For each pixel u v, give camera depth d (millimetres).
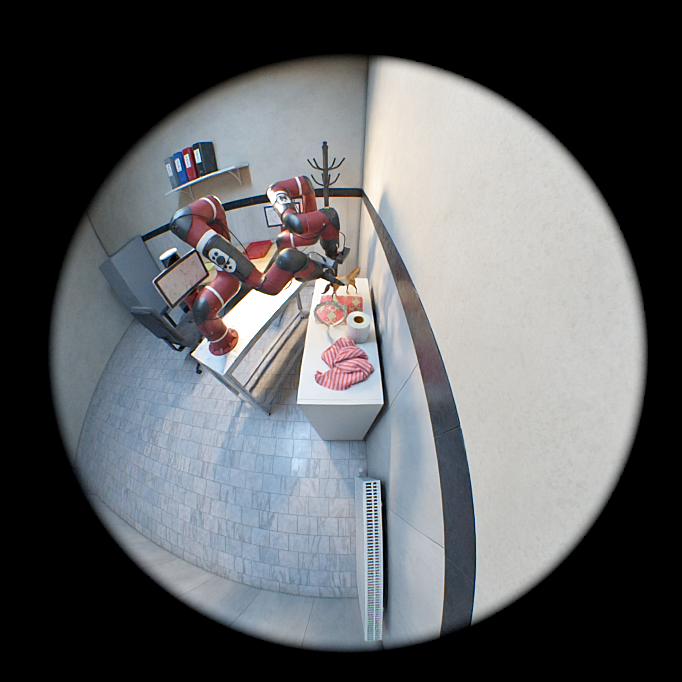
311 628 328
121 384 1500
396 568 384
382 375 844
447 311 295
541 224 93
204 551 741
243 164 1096
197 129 673
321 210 601
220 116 649
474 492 184
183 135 659
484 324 203
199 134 729
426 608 154
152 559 405
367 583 392
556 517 61
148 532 657
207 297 687
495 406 179
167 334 1127
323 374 723
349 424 930
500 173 115
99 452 910
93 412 1164
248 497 1092
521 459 125
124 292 1465
